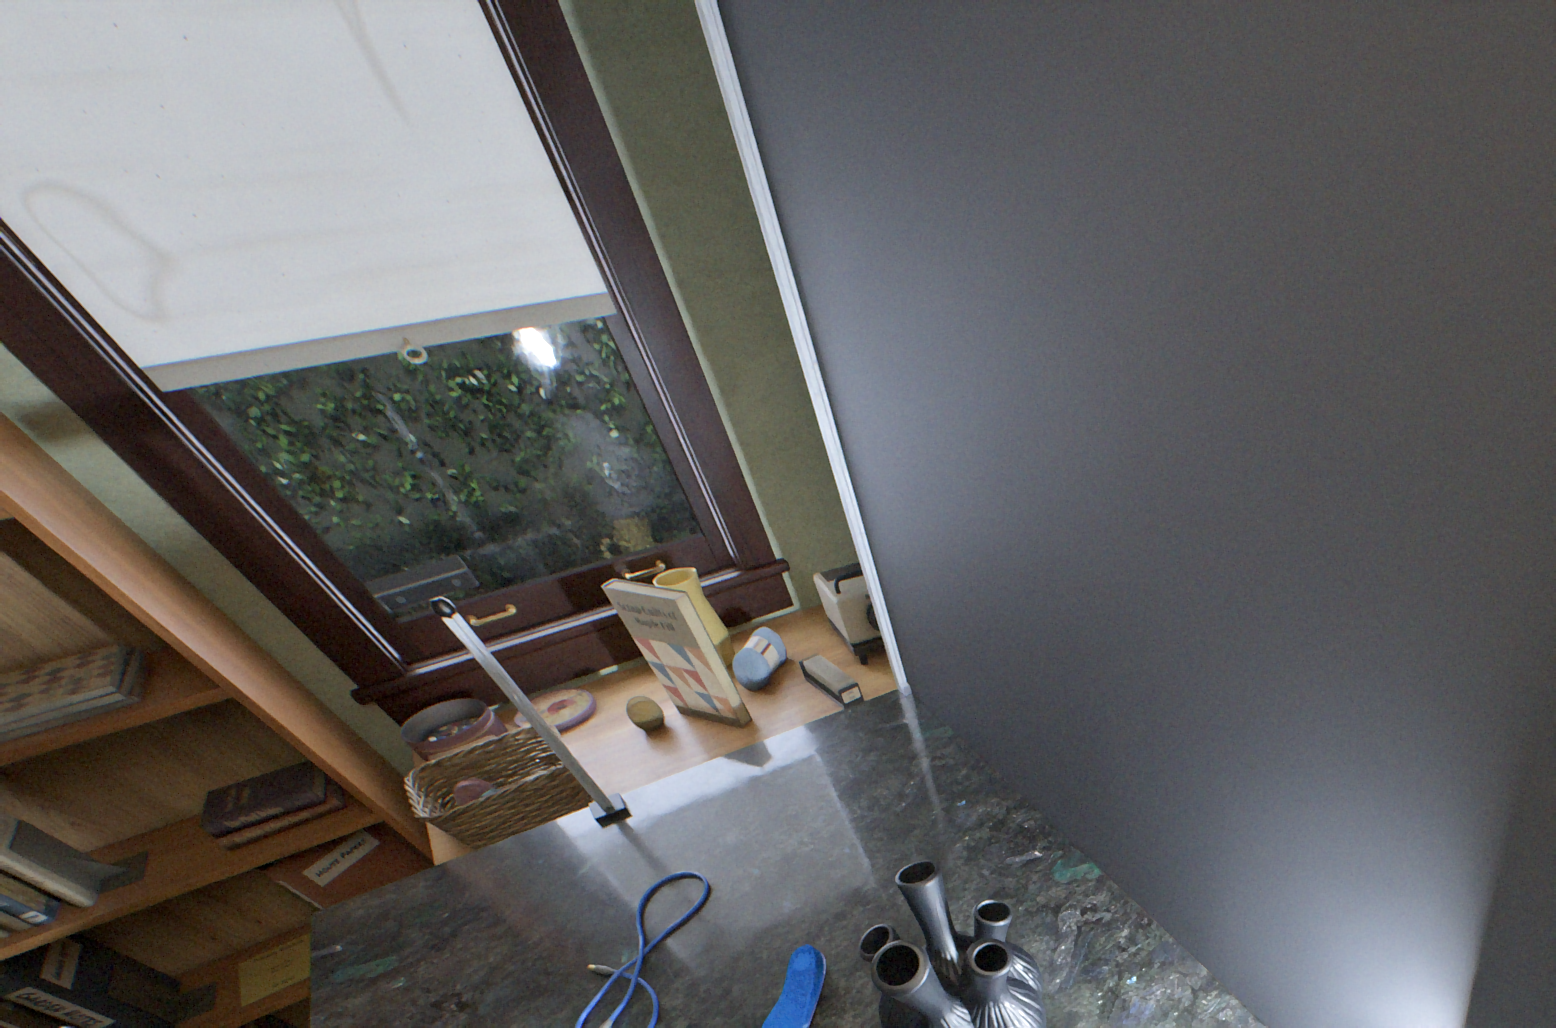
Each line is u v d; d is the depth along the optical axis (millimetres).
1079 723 894
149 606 1075
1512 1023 550
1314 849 640
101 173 966
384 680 1474
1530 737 423
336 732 1414
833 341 916
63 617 1174
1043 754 1038
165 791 1387
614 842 1181
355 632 1399
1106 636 742
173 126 974
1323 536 469
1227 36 366
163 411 1115
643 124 1200
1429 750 486
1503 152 302
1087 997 936
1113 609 707
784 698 1602
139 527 1175
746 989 973
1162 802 823
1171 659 671
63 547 981
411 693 1517
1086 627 765
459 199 1149
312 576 1315
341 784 1341
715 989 975
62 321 1005
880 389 877
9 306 975
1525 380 336
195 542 1219
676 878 1119
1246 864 744
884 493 1030
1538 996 516
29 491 973
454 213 1155
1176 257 453
